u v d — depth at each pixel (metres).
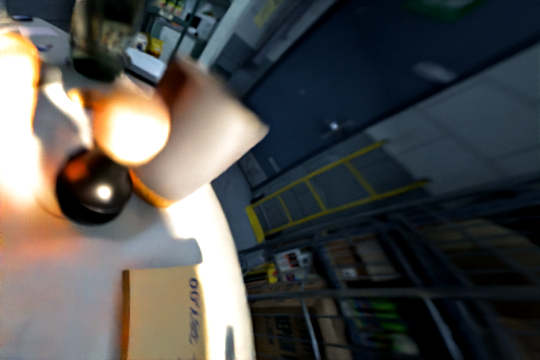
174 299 0.103
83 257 0.129
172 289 0.106
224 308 0.099
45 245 0.133
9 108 0.097
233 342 0.082
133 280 0.111
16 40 0.092
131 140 0.065
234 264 0.116
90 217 0.126
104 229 0.137
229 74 0.797
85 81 0.229
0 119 0.101
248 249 0.566
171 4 0.349
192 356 0.081
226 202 0.971
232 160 0.064
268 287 0.280
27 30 0.376
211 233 0.132
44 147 0.170
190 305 0.099
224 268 0.116
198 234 0.132
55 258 0.130
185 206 0.144
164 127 0.057
